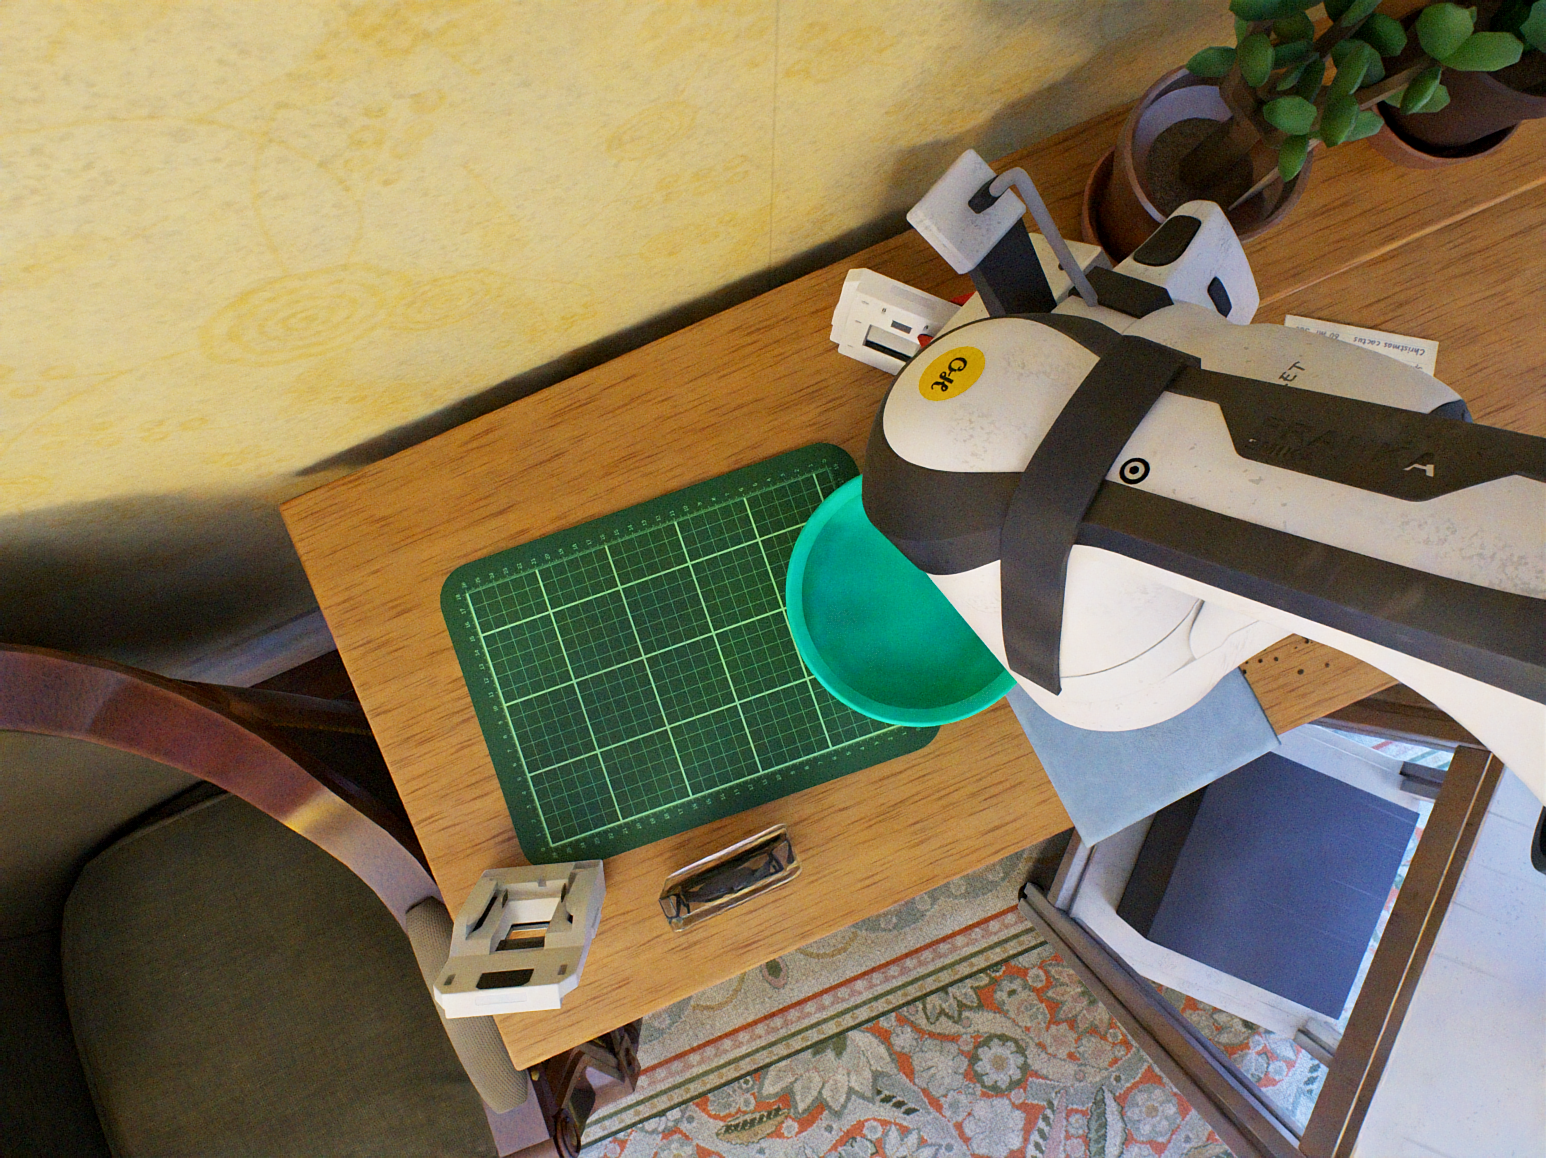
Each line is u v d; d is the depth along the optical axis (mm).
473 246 487
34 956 1001
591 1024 666
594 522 676
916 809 671
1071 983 1411
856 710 612
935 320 552
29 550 626
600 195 492
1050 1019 1409
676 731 671
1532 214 684
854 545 664
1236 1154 756
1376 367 342
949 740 673
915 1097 1406
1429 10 354
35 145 305
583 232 524
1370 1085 658
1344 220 573
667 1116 1406
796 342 682
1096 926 1266
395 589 677
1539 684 212
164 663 1141
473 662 673
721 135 485
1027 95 600
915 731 670
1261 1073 1406
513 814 669
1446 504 232
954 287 683
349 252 443
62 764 724
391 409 657
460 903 669
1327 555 241
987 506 304
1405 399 328
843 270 684
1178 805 1220
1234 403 275
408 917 783
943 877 669
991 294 445
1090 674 363
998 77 557
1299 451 257
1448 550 227
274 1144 976
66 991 1013
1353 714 837
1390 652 237
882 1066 1408
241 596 985
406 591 677
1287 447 259
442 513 679
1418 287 683
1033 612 325
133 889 1006
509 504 679
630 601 674
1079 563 309
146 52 289
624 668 672
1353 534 240
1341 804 1171
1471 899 655
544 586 674
